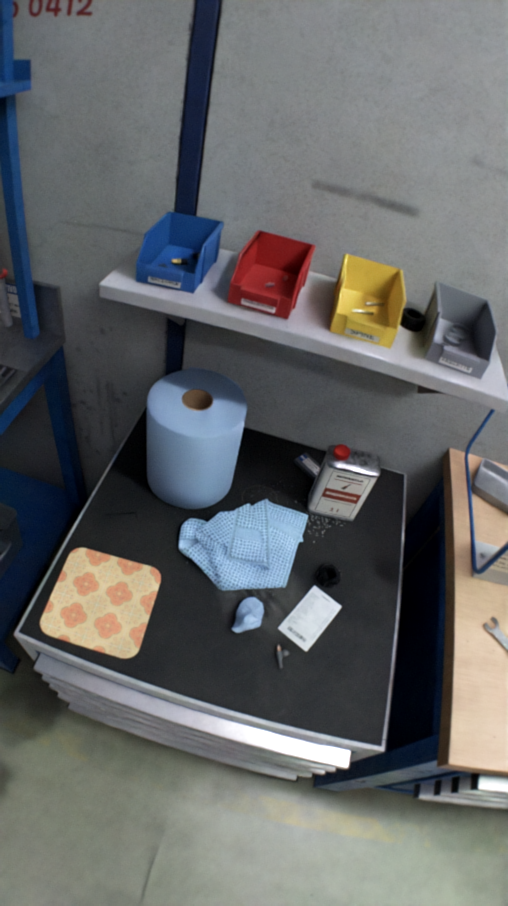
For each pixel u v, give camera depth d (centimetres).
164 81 70.8
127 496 104.4
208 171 81.4
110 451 148.9
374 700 80.2
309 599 93.3
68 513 160.8
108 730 130.9
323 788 124.8
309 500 108.7
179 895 99.8
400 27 56.2
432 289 86.1
